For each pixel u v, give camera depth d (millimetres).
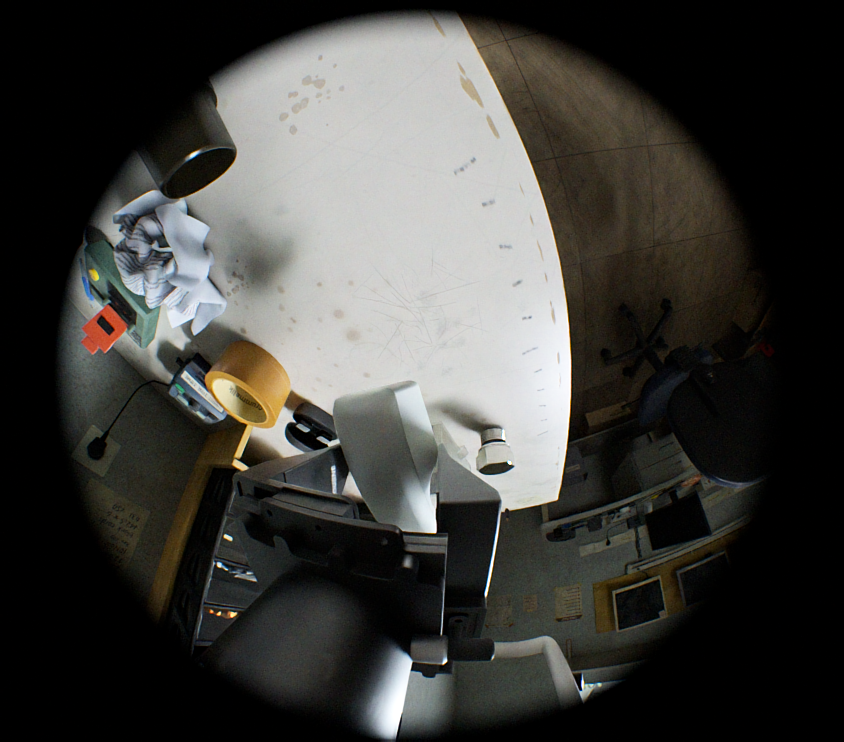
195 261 113
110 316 118
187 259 106
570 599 983
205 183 84
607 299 872
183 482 336
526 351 207
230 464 279
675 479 722
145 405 295
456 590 68
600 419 1432
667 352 1024
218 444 359
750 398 275
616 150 397
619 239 653
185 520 245
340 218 132
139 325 150
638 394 1345
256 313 188
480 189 115
